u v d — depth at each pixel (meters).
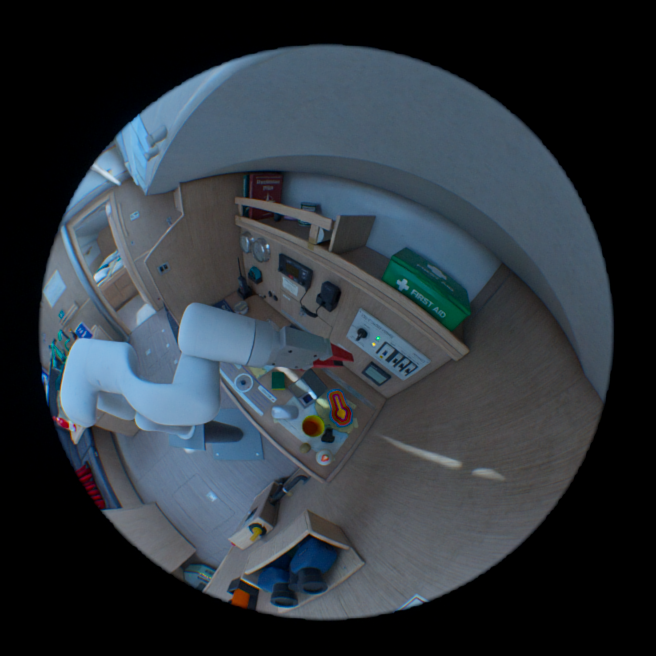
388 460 0.322
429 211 0.382
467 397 0.234
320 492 0.433
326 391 0.704
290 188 0.632
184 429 0.423
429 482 0.157
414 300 0.395
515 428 0.084
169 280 0.521
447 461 0.164
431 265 0.410
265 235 0.566
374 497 0.227
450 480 0.125
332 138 0.060
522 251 0.050
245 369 0.680
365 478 0.327
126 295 1.378
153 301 1.436
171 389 0.120
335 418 0.592
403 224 0.473
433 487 0.141
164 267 0.458
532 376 0.095
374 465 0.353
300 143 0.076
